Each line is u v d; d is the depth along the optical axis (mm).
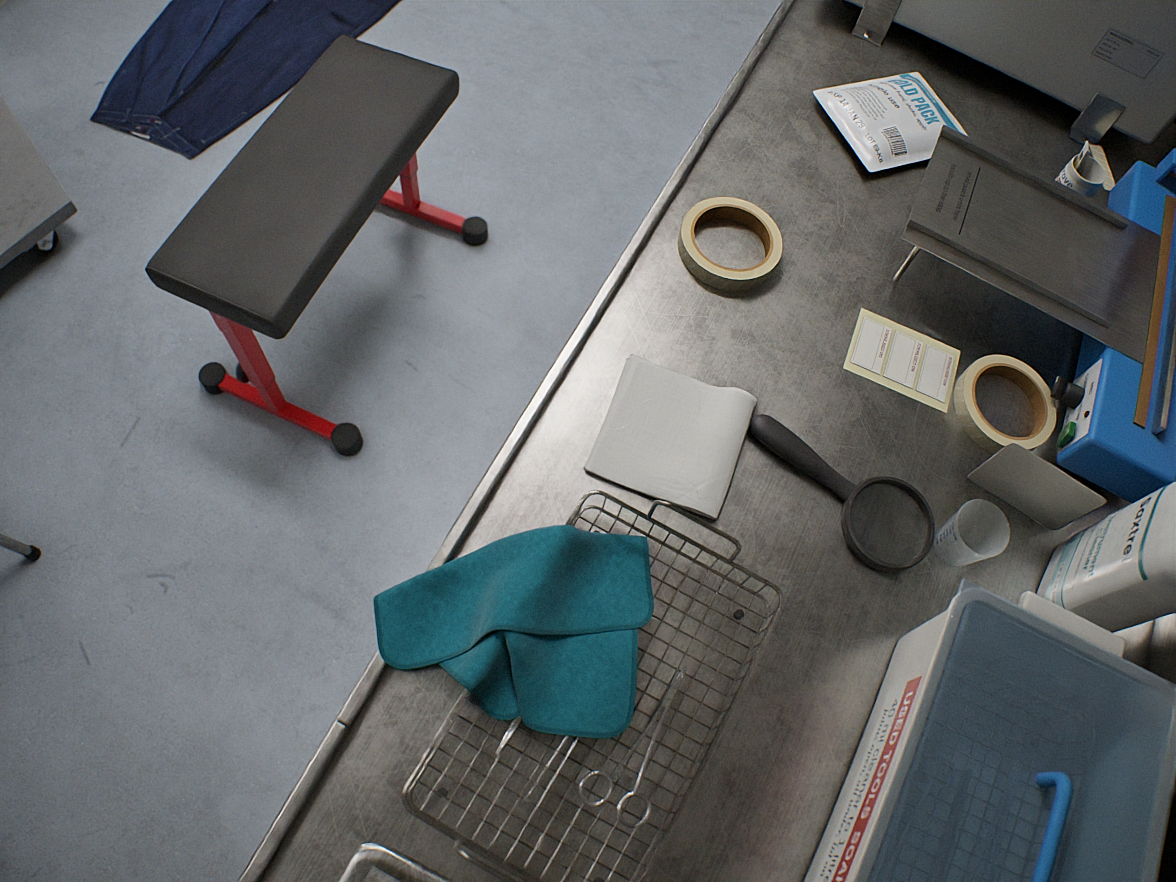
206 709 1405
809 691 636
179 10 2132
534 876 562
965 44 935
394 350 1745
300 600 1507
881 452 731
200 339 1716
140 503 1553
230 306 1237
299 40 2105
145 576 1494
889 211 854
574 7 2261
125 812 1314
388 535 1576
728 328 772
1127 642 673
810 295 797
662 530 683
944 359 778
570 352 732
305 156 1354
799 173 864
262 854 540
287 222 1294
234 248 1265
